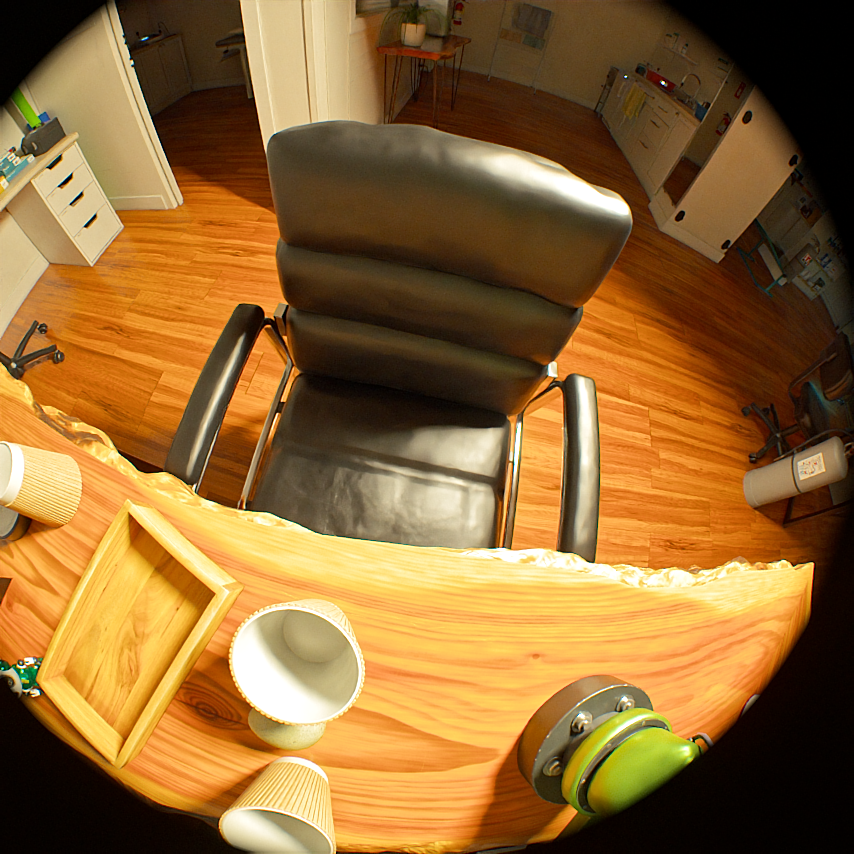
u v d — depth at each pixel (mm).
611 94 2642
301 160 332
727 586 304
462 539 568
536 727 231
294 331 571
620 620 298
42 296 1382
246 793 147
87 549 293
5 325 1263
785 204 2136
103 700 205
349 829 175
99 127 1109
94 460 341
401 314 504
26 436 339
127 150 1278
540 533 1057
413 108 2451
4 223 1040
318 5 707
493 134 2311
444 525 575
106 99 957
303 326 561
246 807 124
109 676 222
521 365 546
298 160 332
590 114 3152
